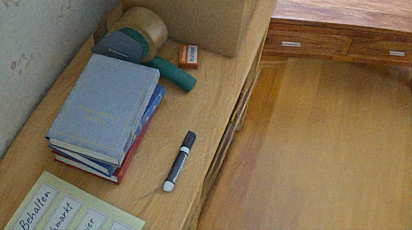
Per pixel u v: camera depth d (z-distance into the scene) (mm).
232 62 940
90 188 733
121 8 1020
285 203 1563
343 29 1611
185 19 906
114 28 799
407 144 1772
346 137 1767
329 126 1794
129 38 788
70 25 860
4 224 673
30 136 784
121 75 774
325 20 1583
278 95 1871
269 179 1619
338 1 1668
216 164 1244
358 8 1656
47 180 732
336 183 1630
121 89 755
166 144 801
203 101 869
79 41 925
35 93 815
